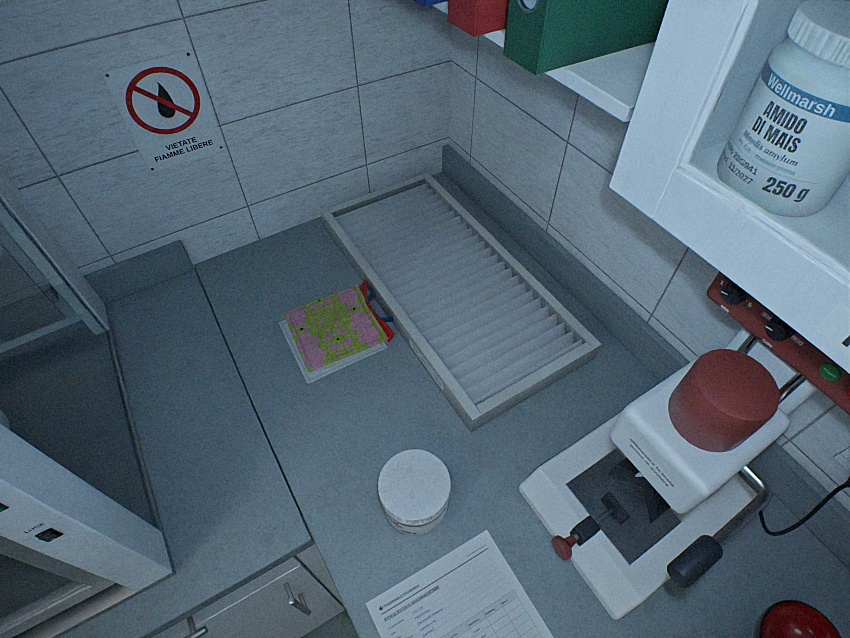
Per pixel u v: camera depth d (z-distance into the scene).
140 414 0.881
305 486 0.804
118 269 1.005
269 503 0.785
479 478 0.816
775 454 0.763
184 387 0.918
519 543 0.751
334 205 1.231
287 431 0.865
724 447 0.479
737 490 0.743
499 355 0.953
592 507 0.725
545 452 0.845
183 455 0.833
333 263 1.126
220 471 0.817
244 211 1.102
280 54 0.912
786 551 0.740
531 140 1.001
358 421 0.879
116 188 0.913
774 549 0.742
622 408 0.900
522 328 0.989
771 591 0.705
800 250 0.299
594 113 0.828
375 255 1.100
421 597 0.702
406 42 1.034
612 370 0.952
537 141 0.986
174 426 0.867
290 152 1.065
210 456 0.833
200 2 0.784
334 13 0.914
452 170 1.296
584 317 1.034
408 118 1.172
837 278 0.284
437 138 1.263
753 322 0.492
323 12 0.902
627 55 0.475
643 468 0.541
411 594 0.705
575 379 0.938
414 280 1.067
